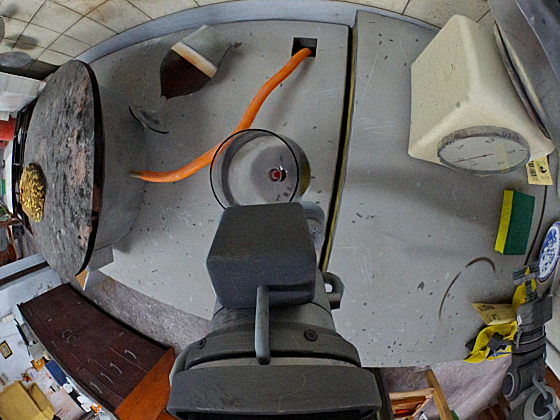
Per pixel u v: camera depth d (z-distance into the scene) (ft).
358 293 0.944
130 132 0.971
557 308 0.540
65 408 4.115
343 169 0.954
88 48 0.972
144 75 1.144
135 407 2.855
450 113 0.460
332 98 0.993
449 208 0.814
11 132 1.423
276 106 1.046
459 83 0.387
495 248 0.764
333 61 0.958
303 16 0.911
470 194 0.782
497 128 0.376
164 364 4.396
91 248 0.763
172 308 4.619
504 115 0.326
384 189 0.862
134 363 3.777
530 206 0.606
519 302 0.676
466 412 3.702
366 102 0.821
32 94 0.865
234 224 0.245
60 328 3.488
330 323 0.237
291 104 1.032
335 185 1.270
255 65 1.028
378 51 0.767
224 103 1.087
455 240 0.826
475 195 0.776
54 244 0.817
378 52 0.768
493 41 0.268
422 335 0.915
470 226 0.800
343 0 0.696
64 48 0.813
